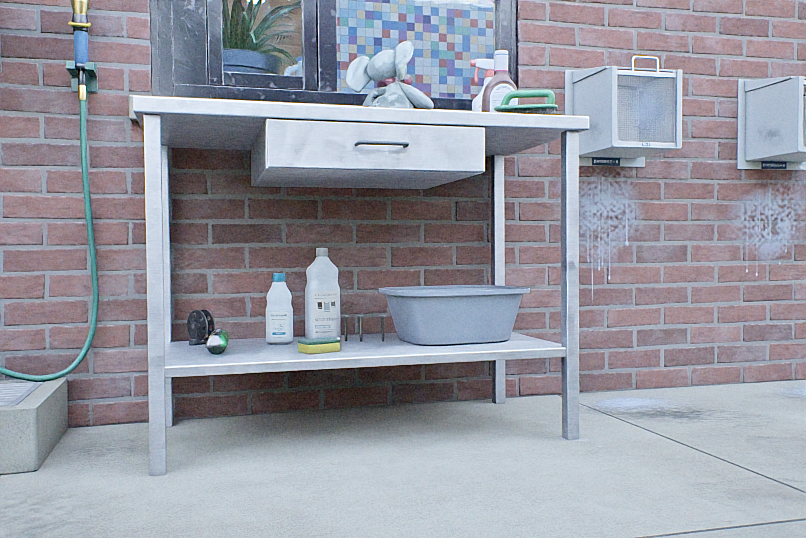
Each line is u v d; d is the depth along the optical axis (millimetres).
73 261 2148
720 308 2734
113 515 1433
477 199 2476
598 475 1653
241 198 2270
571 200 1944
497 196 2410
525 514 1412
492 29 2535
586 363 2593
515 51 2515
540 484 1591
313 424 2160
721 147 2720
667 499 1494
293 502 1491
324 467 1729
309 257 2327
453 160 1838
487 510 1435
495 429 2080
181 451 1884
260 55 2712
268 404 2303
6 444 1709
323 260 2136
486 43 2531
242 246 2274
